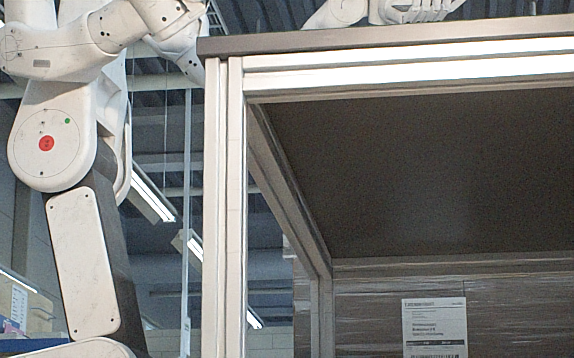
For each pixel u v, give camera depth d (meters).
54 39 1.932
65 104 2.030
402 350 2.693
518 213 2.223
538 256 2.517
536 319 2.675
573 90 1.606
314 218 2.258
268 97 1.501
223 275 1.430
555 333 2.661
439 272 2.541
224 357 1.405
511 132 1.774
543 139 1.806
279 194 1.965
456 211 2.209
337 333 2.736
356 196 2.110
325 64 1.469
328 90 1.474
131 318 2.012
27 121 2.040
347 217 2.251
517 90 1.606
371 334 2.723
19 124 2.043
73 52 1.923
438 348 2.691
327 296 2.565
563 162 1.918
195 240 10.609
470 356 2.676
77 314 1.986
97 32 1.896
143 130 13.733
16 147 2.033
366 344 2.719
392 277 2.555
